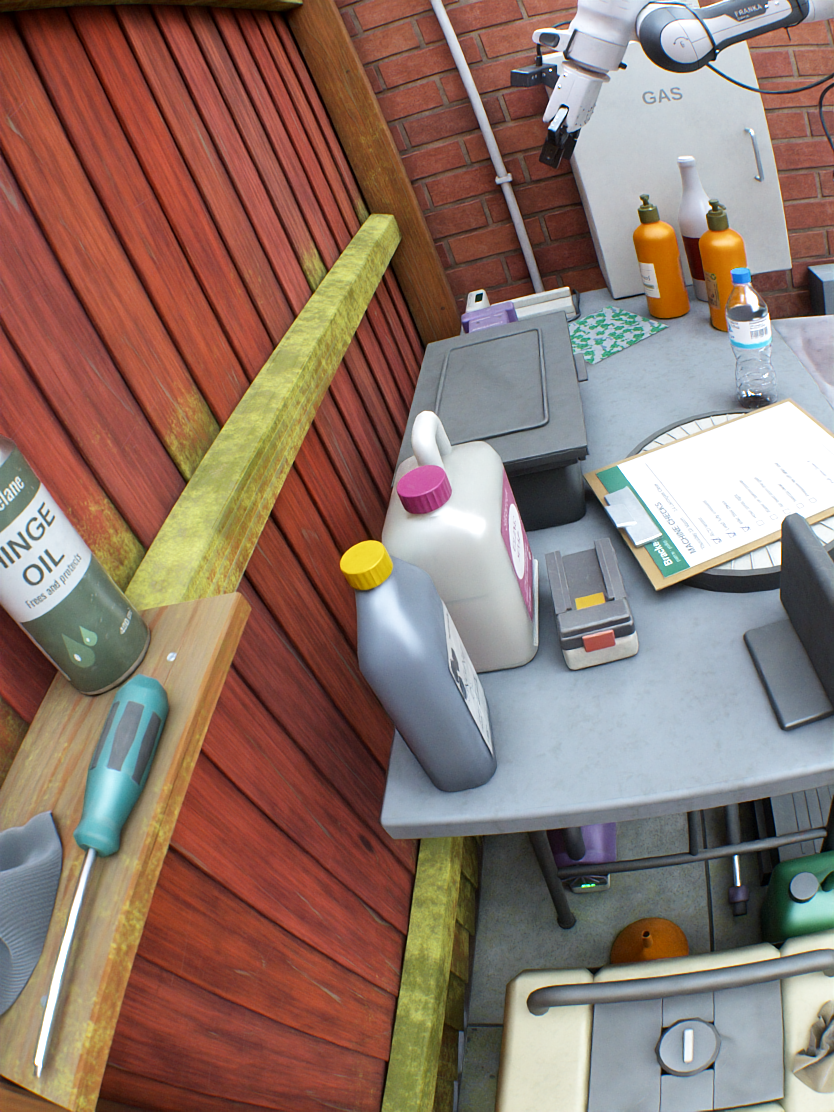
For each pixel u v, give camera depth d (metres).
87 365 0.528
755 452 0.766
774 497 0.701
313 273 1.034
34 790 0.356
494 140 1.254
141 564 0.554
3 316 0.430
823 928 0.765
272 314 0.877
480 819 0.589
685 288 1.127
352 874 0.804
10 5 0.381
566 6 1.042
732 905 1.044
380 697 0.526
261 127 0.932
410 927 0.916
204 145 0.754
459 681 0.549
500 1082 0.676
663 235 1.054
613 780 0.565
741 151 1.023
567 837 1.027
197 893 0.537
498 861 1.297
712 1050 0.585
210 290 0.729
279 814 0.683
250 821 0.641
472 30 1.109
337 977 0.716
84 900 0.273
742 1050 0.586
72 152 0.515
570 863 1.060
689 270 1.212
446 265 1.496
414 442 0.628
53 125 0.486
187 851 0.533
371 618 0.497
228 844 0.594
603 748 0.593
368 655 0.502
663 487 0.780
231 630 0.415
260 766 0.676
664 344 1.091
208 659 0.392
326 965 0.702
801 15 0.571
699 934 1.029
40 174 0.468
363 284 1.103
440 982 0.868
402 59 1.169
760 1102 0.525
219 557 0.594
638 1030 0.661
